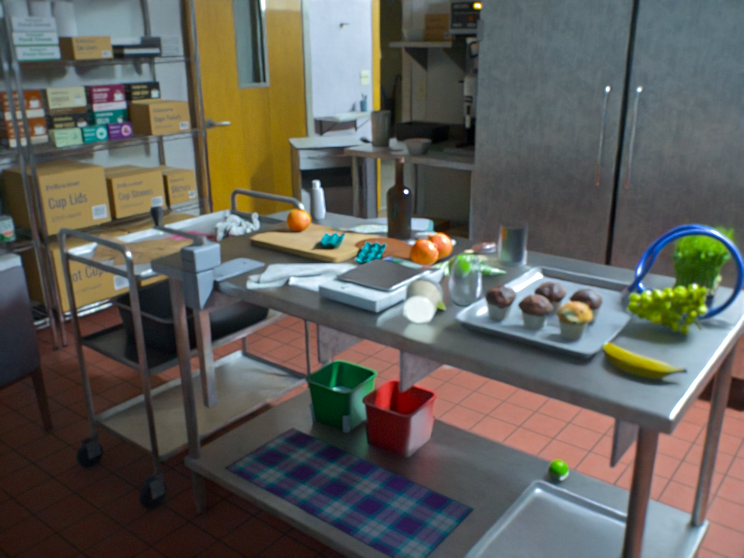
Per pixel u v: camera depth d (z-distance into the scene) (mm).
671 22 2716
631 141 2877
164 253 2431
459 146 3865
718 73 2664
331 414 2462
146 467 2650
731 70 2634
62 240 2377
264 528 2316
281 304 1766
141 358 2252
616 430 1344
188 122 4061
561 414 2986
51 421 2909
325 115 5547
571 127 3078
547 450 2730
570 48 2986
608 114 2963
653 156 2896
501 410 3022
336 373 2623
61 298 3641
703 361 1411
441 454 2326
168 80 4393
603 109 2912
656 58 2785
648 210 2969
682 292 1495
